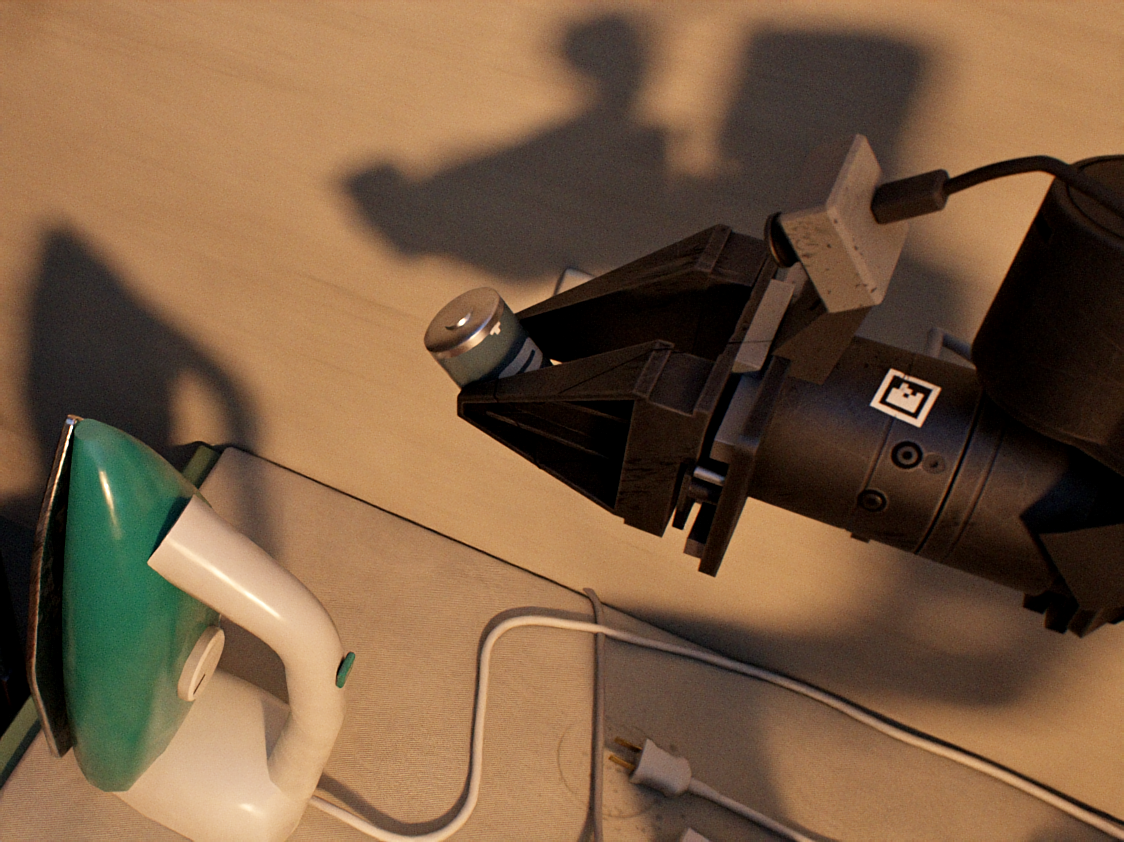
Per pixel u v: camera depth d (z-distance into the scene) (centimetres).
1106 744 67.9
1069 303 30.2
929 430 35.0
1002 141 47.0
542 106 55.0
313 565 78.7
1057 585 35.1
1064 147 46.2
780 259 34.2
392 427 76.1
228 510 81.0
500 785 69.8
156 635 53.6
